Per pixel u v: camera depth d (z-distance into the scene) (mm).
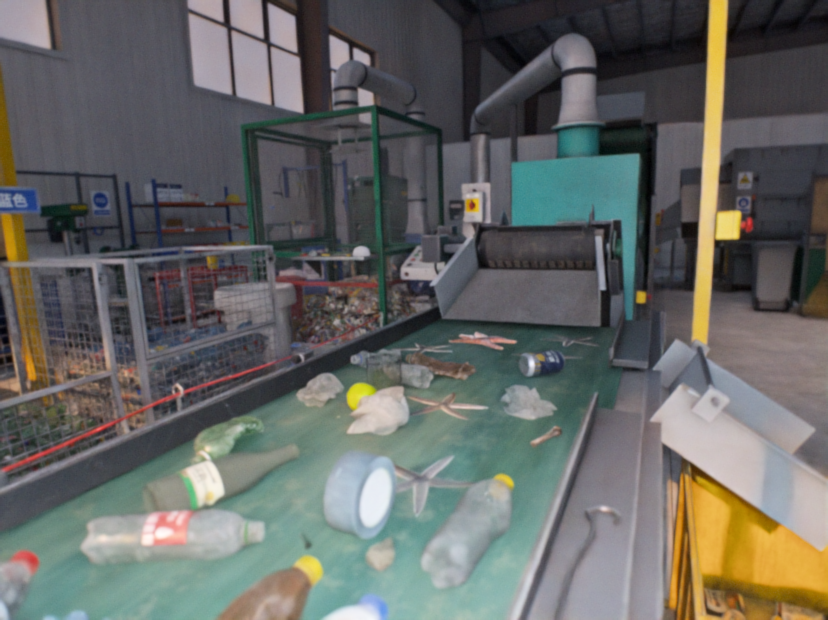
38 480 775
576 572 582
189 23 7605
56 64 5943
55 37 5993
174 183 7581
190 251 7121
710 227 1421
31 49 5663
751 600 1514
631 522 672
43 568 656
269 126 3917
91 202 6455
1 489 735
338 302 4308
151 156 7202
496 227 2422
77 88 6194
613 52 22728
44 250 5956
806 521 956
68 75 6083
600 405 1175
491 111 4645
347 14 11388
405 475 875
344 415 1169
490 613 565
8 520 737
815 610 1448
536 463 911
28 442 2190
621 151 5259
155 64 7157
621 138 5115
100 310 2219
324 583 622
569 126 3046
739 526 1497
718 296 7776
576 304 1964
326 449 996
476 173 5306
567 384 1329
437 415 1151
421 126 4163
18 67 5575
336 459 953
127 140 6836
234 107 8562
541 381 1361
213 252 2767
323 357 1456
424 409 1171
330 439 1042
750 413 1304
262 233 4230
